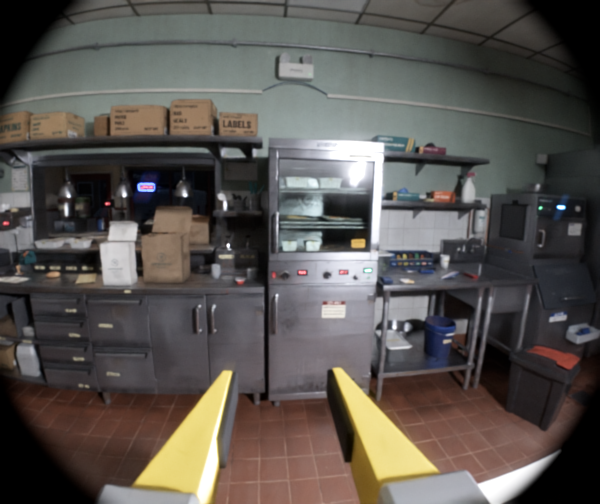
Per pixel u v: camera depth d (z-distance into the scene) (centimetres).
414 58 234.4
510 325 235.1
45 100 209.0
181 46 217.1
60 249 212.6
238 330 183.6
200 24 216.2
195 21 215.3
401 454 6.3
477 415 185.7
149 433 166.8
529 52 237.9
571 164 237.6
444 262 244.4
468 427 175.1
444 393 213.0
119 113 195.1
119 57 212.3
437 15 207.3
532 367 168.9
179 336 179.7
